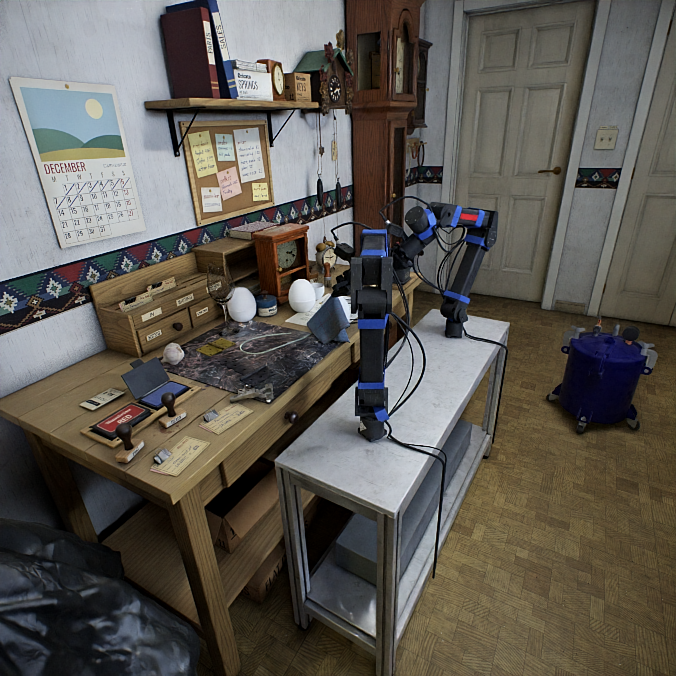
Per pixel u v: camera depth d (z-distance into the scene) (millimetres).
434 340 1540
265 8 1669
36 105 1059
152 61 1306
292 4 1797
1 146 1017
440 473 1504
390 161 2391
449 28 2949
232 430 958
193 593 1025
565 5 2694
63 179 1143
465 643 1245
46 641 534
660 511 1632
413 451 1026
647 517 1610
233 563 1288
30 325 1146
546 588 1381
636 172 2772
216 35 1268
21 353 1140
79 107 1146
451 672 1181
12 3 985
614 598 1345
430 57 3074
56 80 1091
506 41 2912
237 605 1366
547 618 1299
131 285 1362
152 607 691
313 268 2018
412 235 1297
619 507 1655
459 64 3004
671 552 1479
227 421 984
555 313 3297
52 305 1185
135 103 1284
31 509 1240
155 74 1322
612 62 2617
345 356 1429
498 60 2978
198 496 910
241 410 1021
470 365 1375
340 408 1191
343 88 2013
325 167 2247
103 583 645
